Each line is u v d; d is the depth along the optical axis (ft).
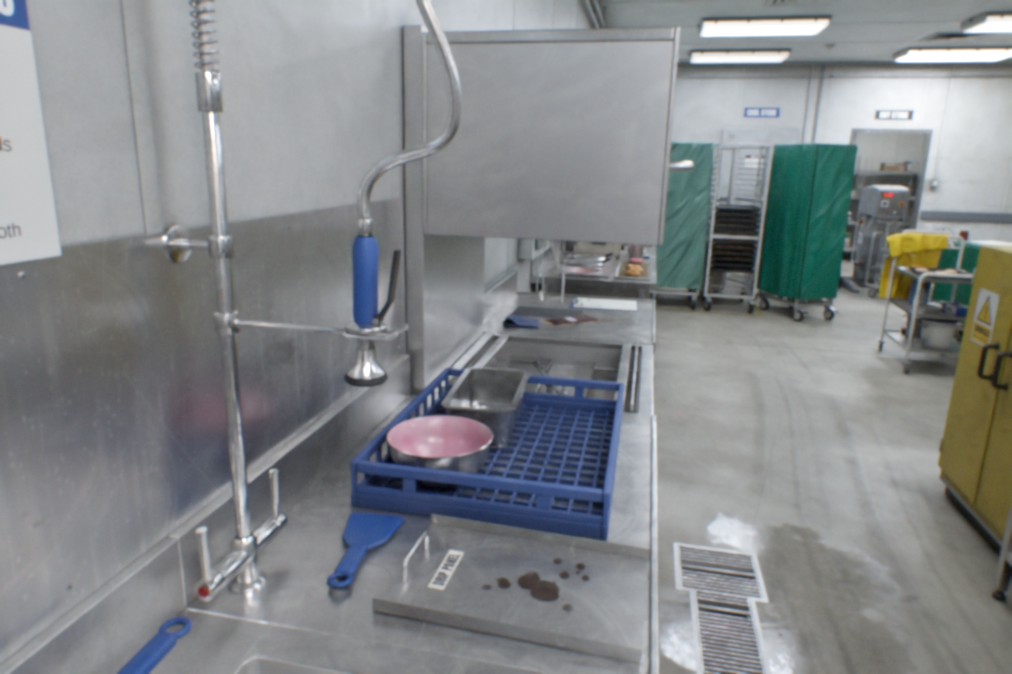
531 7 11.300
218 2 3.373
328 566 3.727
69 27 2.538
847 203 22.392
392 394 5.983
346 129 4.873
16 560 2.469
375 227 5.492
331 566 3.727
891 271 19.140
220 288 3.149
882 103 31.356
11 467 2.422
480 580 3.615
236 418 3.313
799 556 9.205
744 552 9.266
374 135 5.367
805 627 7.792
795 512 10.371
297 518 4.212
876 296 27.883
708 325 22.240
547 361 8.634
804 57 30.248
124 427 2.945
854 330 22.000
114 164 2.798
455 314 7.398
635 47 5.346
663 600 8.216
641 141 5.500
